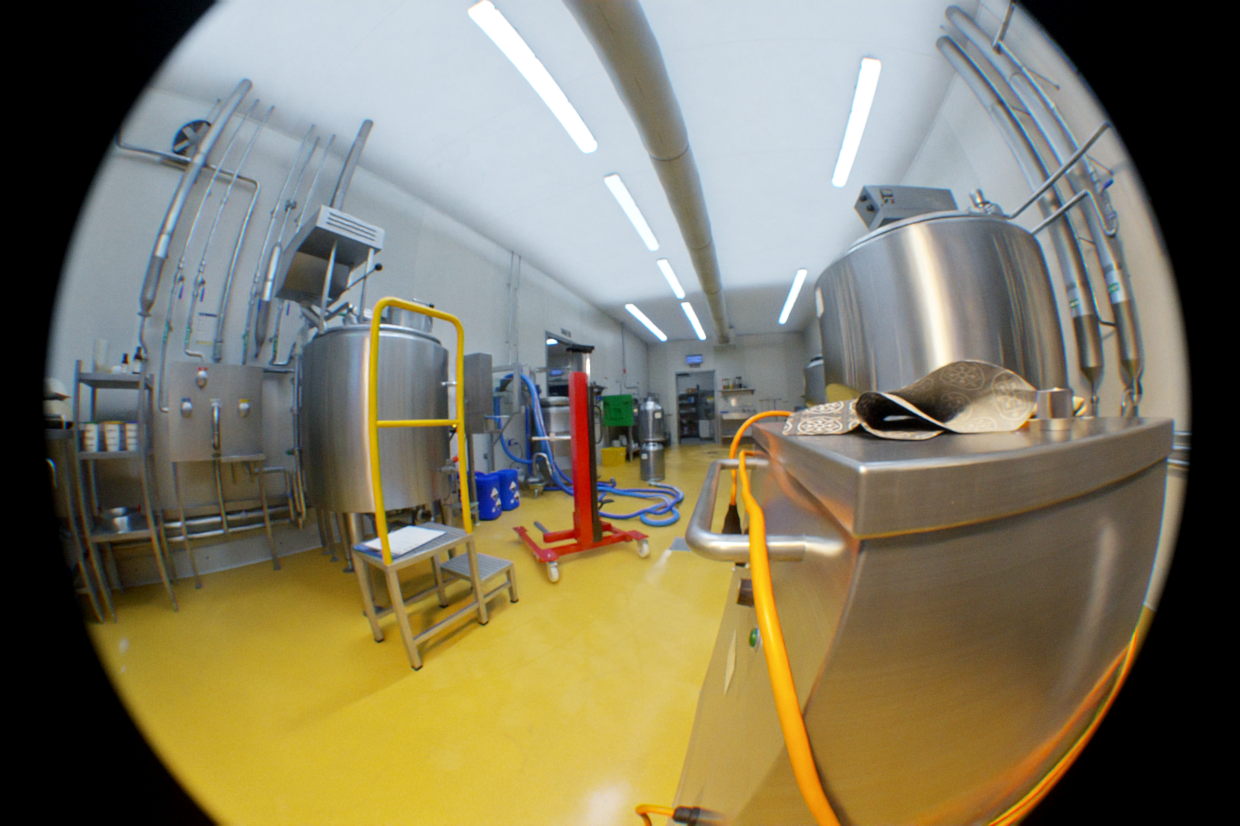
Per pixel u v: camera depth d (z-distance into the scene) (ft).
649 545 7.081
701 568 5.709
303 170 4.341
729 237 12.612
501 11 2.903
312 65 2.282
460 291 10.724
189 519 2.616
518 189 9.075
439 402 4.959
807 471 0.580
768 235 12.139
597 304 21.307
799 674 0.396
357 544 3.129
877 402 0.682
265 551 4.227
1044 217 1.608
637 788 1.502
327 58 2.347
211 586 2.436
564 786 1.514
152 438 1.857
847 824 0.208
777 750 0.331
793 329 27.669
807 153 6.920
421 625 3.651
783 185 8.681
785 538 0.607
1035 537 0.212
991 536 0.254
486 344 12.111
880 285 2.727
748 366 30.366
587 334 20.714
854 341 3.232
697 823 0.494
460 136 6.262
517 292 13.949
